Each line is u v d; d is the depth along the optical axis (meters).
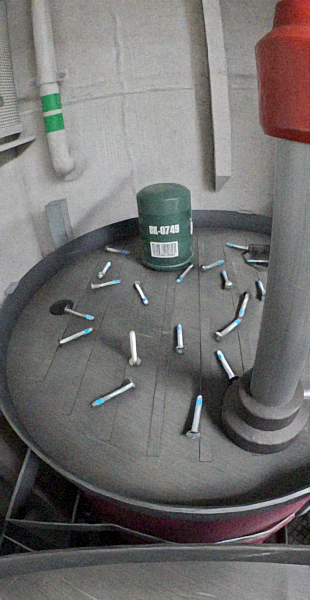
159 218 0.474
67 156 0.613
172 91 0.551
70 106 0.584
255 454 0.259
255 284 0.482
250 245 0.591
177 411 0.312
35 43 0.431
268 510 0.208
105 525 0.374
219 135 0.563
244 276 0.503
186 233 0.503
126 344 0.399
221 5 0.400
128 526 0.374
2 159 0.600
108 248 0.611
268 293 0.200
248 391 0.266
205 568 0.179
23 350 0.406
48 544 0.496
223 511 0.188
